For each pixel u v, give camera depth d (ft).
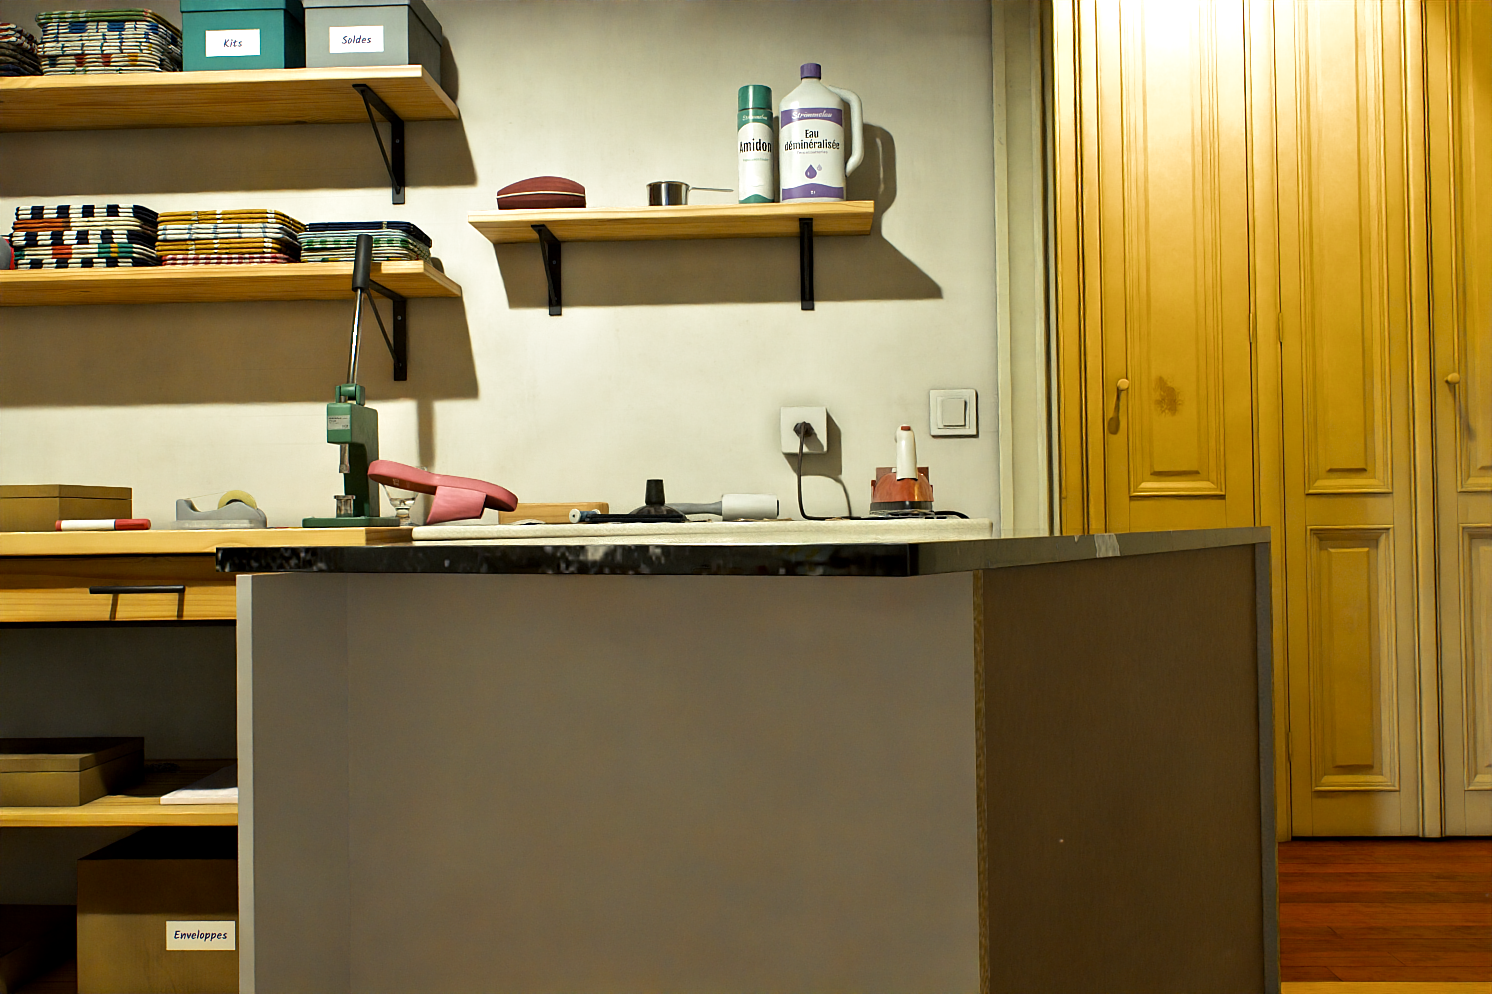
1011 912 3.354
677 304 8.992
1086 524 13.169
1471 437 13.105
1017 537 3.307
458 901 3.761
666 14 9.031
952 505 8.888
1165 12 13.289
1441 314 13.094
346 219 9.101
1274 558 13.076
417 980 3.831
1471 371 13.116
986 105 8.926
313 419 9.086
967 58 8.937
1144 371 13.254
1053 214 8.900
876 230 8.943
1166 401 13.220
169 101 8.592
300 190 9.118
